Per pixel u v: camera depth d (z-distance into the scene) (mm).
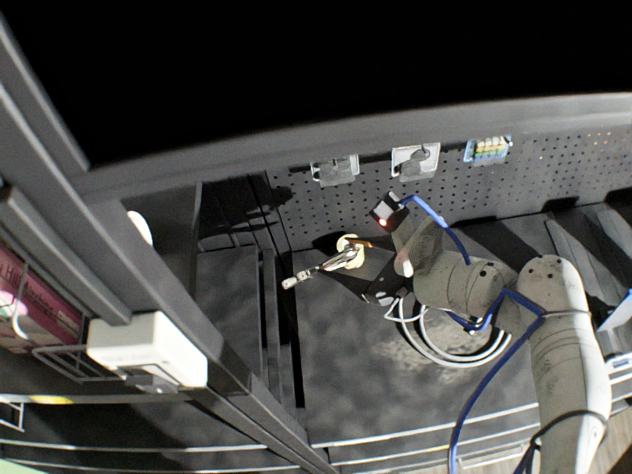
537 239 938
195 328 329
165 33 141
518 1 141
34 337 440
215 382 411
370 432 765
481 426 1028
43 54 136
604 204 964
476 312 519
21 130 154
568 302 407
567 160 842
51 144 166
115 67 148
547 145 803
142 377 285
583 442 282
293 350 1467
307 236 964
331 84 168
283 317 1231
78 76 147
